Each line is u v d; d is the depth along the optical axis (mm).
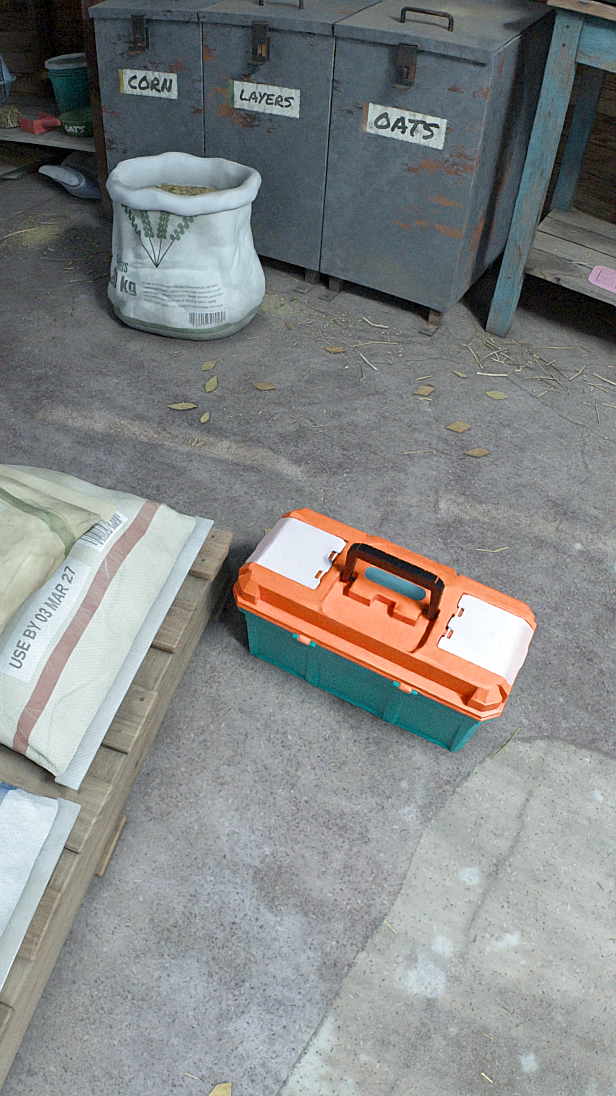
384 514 1275
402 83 1264
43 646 804
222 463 1346
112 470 1326
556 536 1257
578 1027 728
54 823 725
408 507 1289
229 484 1310
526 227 1456
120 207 1419
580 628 1125
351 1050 718
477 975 776
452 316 1747
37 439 1380
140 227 1418
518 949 796
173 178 1543
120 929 803
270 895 842
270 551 963
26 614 812
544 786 944
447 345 1653
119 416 1431
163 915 818
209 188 1542
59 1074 681
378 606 928
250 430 1412
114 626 866
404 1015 745
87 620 848
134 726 855
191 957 786
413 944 803
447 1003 754
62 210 2156
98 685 824
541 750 981
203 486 1305
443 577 948
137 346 1602
